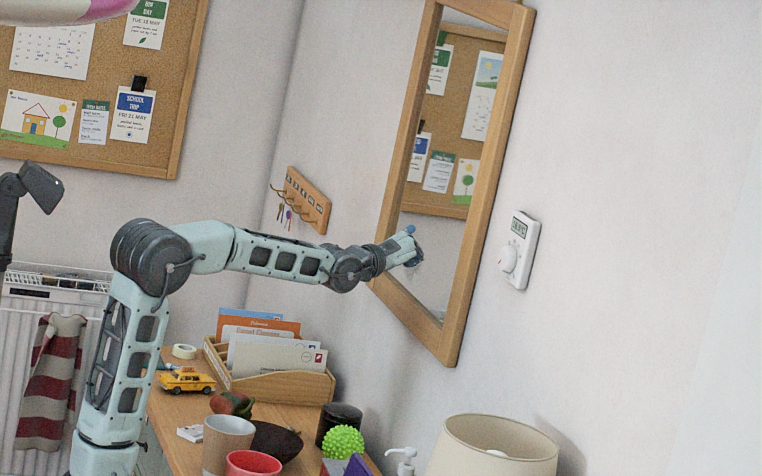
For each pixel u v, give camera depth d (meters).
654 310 2.275
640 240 2.338
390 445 3.211
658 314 2.263
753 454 1.988
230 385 3.414
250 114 4.242
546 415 2.564
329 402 3.272
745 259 2.062
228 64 4.181
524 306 2.693
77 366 4.085
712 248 2.144
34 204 4.126
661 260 2.273
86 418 2.605
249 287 4.369
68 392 4.081
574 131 2.589
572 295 2.528
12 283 4.026
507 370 2.726
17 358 4.101
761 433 1.977
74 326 4.022
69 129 4.080
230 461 2.854
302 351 3.509
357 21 3.741
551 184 2.648
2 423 4.134
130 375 2.586
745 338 2.040
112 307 2.604
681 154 2.252
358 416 3.228
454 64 3.093
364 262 2.860
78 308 4.109
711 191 2.163
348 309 3.557
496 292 2.809
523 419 2.643
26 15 2.142
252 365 3.474
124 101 4.103
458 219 2.983
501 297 2.786
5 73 3.984
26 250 4.156
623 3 2.473
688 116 2.245
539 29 2.763
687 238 2.210
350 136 3.688
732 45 2.150
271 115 4.261
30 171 2.690
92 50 4.039
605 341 2.405
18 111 4.023
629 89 2.424
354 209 3.599
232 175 4.277
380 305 3.364
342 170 3.714
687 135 2.242
